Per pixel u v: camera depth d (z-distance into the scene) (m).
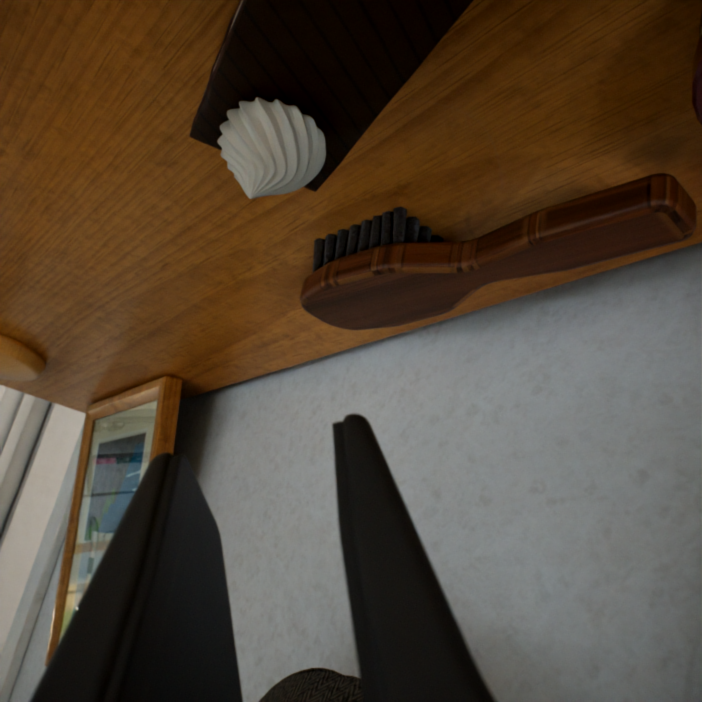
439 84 0.262
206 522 0.066
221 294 0.479
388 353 0.516
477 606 0.363
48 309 0.577
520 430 0.387
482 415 0.414
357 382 0.534
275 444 0.597
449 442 0.428
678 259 0.348
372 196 0.337
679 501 0.300
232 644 0.066
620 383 0.347
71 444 1.901
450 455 0.423
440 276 0.319
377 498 0.052
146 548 0.054
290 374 0.625
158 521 0.056
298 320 0.494
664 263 0.354
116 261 0.464
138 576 0.052
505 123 0.274
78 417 1.925
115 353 0.652
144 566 0.053
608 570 0.314
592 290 0.385
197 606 0.059
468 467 0.407
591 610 0.313
